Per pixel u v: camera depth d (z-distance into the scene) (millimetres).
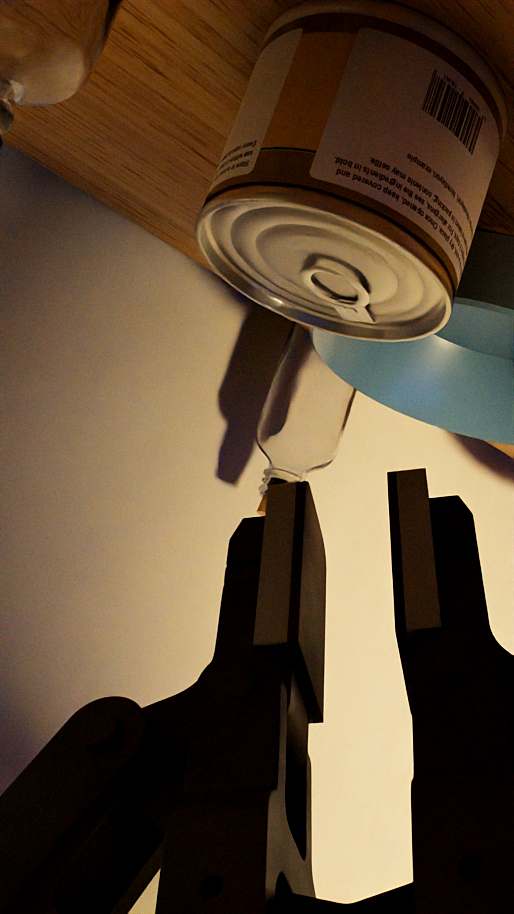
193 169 333
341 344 373
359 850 512
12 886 107
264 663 125
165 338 426
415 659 122
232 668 124
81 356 400
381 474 515
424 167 224
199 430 439
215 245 259
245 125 233
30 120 335
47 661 394
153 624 426
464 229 239
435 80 227
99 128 325
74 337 398
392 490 149
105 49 280
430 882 95
